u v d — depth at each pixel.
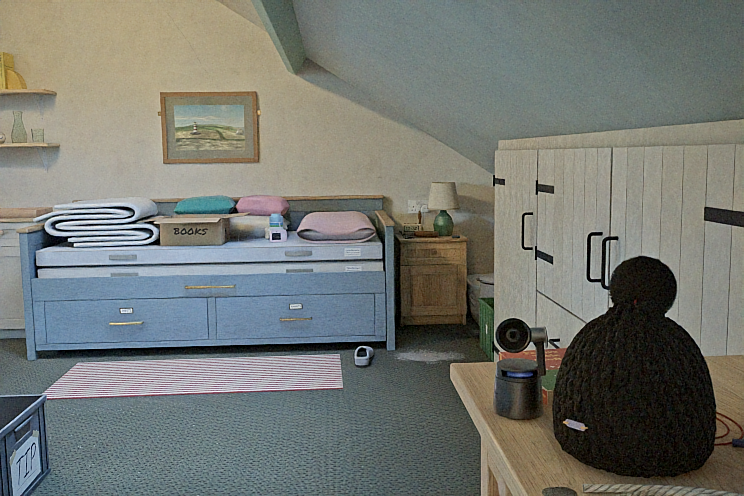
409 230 4.774
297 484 2.462
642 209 1.756
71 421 3.082
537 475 0.779
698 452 0.766
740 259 1.336
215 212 4.465
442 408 3.176
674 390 0.761
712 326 1.440
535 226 2.686
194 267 4.078
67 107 4.778
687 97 1.433
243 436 2.890
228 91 4.821
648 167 1.716
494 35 1.804
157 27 4.751
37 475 2.479
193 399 3.340
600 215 2.031
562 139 2.419
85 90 4.772
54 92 4.724
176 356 4.066
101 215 4.077
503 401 0.949
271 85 4.831
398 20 2.257
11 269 4.431
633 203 1.806
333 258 4.114
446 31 2.041
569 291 2.312
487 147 3.829
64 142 4.802
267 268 4.101
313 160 4.902
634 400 0.755
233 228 4.414
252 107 4.820
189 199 4.483
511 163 3.026
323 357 3.989
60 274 4.043
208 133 4.833
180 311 4.034
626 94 1.638
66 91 4.766
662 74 1.395
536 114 2.378
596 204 2.062
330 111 4.871
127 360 4.000
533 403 0.943
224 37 4.781
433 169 4.952
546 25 1.515
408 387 3.468
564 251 2.354
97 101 4.784
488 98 2.589
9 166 4.801
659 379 0.767
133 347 4.044
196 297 4.046
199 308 4.038
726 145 1.375
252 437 2.879
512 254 3.041
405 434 2.887
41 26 4.712
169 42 4.766
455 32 1.995
